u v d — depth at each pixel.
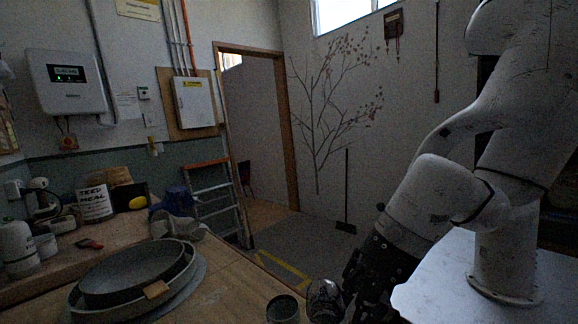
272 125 3.311
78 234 0.955
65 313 0.571
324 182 2.790
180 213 1.020
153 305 0.540
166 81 1.988
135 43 1.838
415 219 0.296
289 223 2.872
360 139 2.321
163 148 2.013
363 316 1.456
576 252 1.081
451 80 1.687
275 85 3.098
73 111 1.501
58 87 1.450
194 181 2.211
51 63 1.424
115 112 1.754
